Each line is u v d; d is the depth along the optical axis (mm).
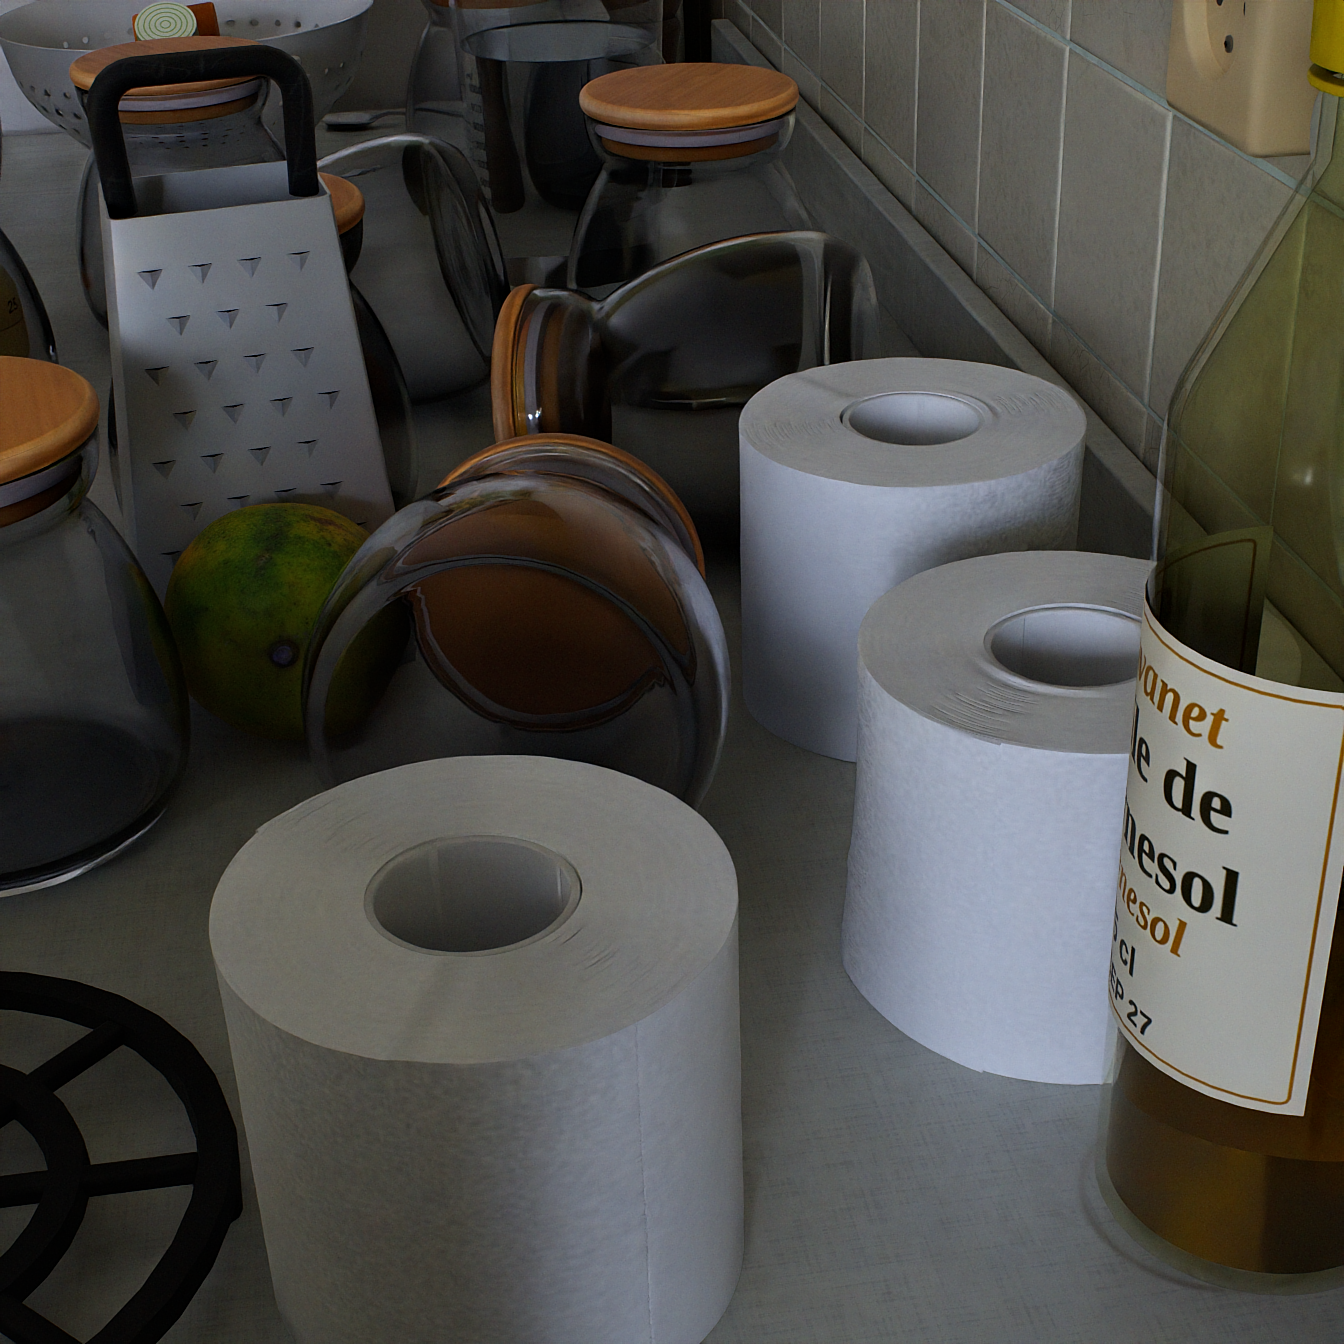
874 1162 502
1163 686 408
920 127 1018
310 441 690
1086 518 780
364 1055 388
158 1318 442
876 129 1106
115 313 657
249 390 677
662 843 449
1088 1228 480
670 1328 441
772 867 616
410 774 477
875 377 697
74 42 1333
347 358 683
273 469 691
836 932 586
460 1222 406
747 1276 470
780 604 658
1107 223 771
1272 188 626
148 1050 524
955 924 514
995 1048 525
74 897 612
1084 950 504
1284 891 404
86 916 604
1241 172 647
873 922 545
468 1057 387
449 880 458
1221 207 665
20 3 1454
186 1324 462
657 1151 416
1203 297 688
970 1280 467
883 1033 546
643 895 432
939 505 618
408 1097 390
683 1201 429
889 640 529
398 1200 405
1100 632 543
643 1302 432
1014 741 481
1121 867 447
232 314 665
